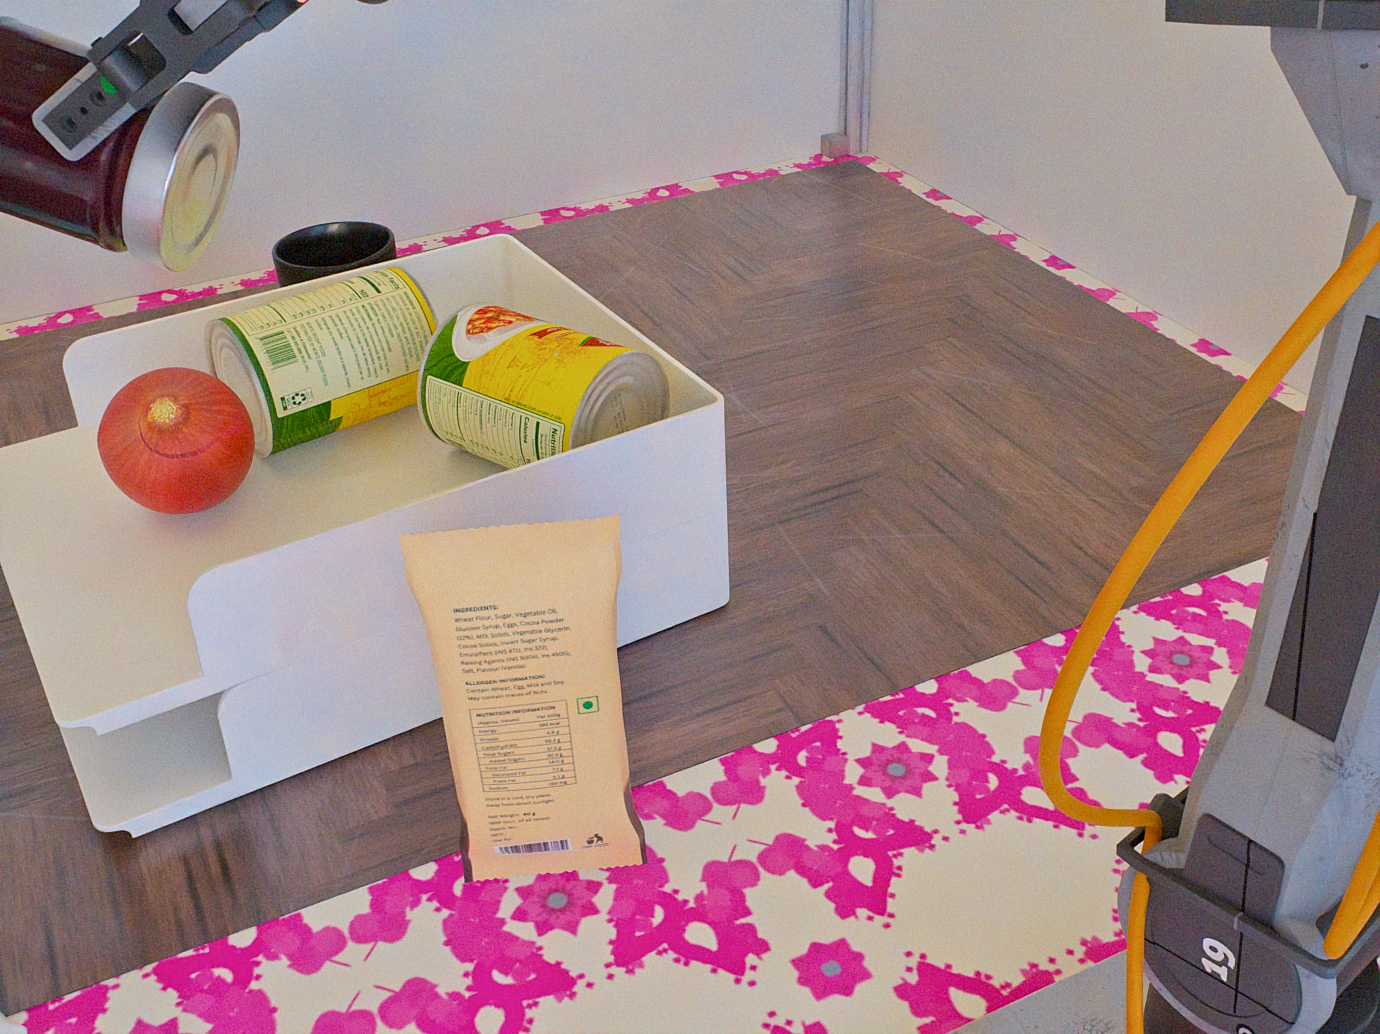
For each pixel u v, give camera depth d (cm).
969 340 100.1
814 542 80.5
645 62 120.6
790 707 69.1
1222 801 37.7
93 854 62.7
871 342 100.4
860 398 93.9
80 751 66.1
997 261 111.0
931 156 123.3
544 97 118.2
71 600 65.8
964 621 74.1
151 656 62.2
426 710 68.1
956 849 61.4
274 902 60.1
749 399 94.3
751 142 128.8
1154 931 41.3
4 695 71.9
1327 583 34.3
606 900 59.7
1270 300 93.0
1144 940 41.7
